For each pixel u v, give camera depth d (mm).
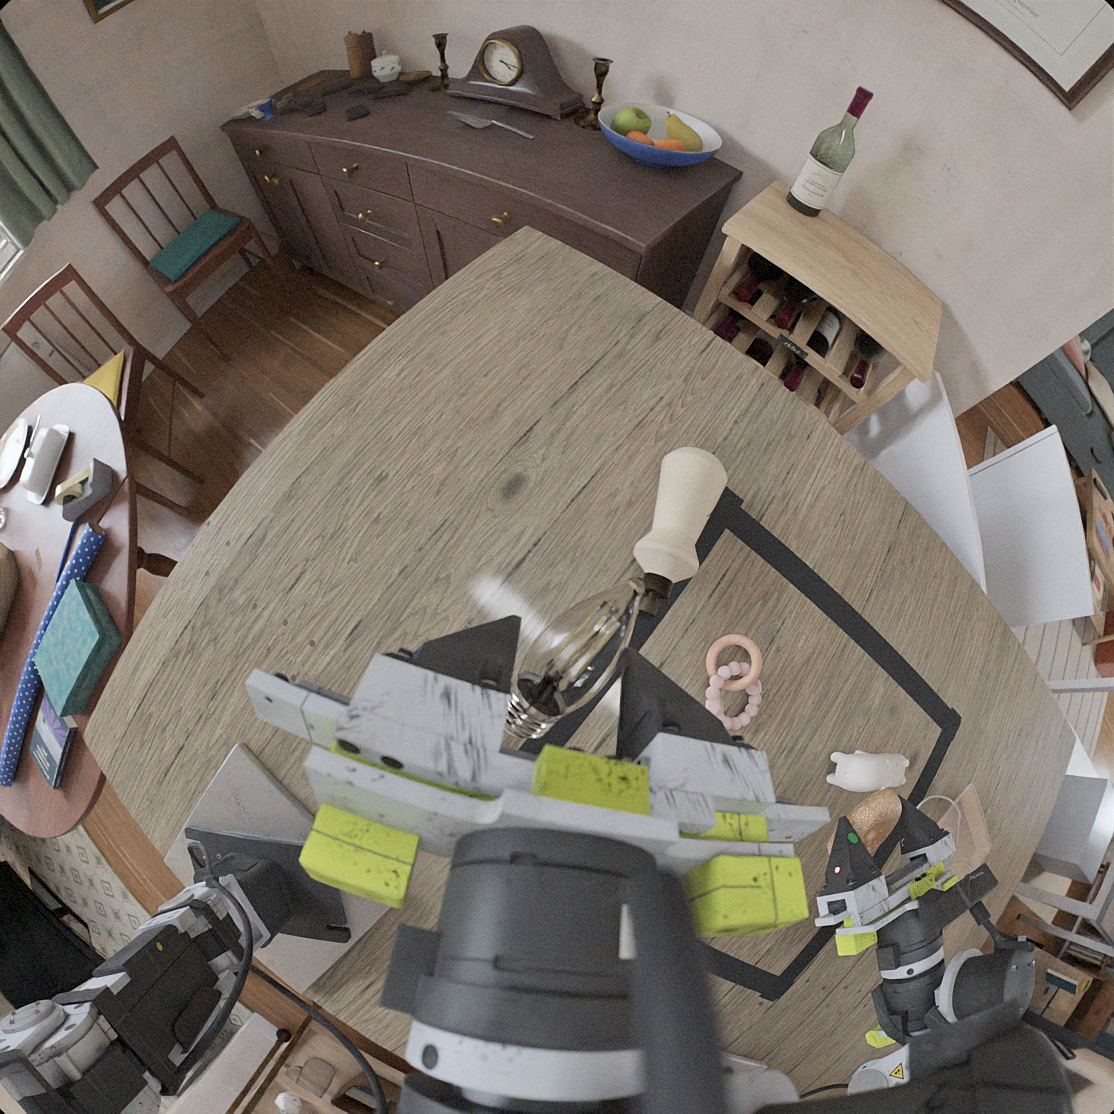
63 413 594
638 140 593
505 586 466
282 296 1536
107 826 1009
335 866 91
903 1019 152
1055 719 462
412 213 837
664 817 108
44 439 518
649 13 433
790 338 728
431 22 593
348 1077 750
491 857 89
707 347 548
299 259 1394
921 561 503
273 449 484
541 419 508
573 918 74
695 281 1077
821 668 464
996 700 466
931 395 653
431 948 74
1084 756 1049
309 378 1448
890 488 523
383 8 556
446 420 502
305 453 485
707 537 489
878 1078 119
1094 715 1327
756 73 466
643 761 131
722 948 385
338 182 837
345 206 940
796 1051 335
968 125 291
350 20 606
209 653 427
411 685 120
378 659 123
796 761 440
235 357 1460
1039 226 330
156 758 390
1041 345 497
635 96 651
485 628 169
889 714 456
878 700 459
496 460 495
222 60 636
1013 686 472
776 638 469
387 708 111
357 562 462
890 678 466
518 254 568
